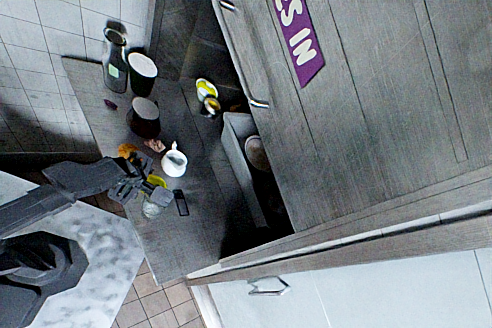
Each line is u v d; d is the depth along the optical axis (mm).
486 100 251
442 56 265
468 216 316
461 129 274
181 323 1556
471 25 241
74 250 715
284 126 470
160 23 728
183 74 970
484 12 232
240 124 1024
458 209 321
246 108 1193
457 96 267
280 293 764
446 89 270
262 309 1008
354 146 376
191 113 981
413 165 323
